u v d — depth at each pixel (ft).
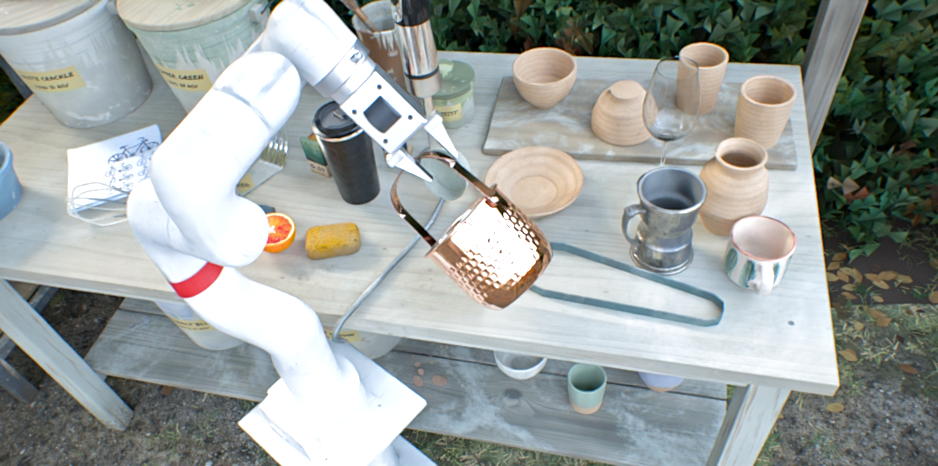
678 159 3.770
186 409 6.032
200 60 4.036
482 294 2.915
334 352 3.853
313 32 2.492
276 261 3.658
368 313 3.361
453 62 4.207
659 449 4.574
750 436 3.535
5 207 4.105
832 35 4.004
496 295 2.887
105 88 4.494
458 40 5.919
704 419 4.678
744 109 3.597
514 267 2.836
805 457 5.152
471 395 4.998
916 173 5.611
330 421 3.293
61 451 5.893
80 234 3.970
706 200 3.272
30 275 3.848
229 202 2.307
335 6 5.640
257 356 5.437
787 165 3.653
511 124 4.113
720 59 3.843
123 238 3.908
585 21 5.018
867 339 5.743
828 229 6.523
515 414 4.859
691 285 3.257
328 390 3.256
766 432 3.469
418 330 3.303
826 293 3.143
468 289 2.955
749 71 4.278
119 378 6.331
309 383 3.145
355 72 2.595
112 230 3.963
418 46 3.309
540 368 4.866
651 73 4.376
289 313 2.892
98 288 3.770
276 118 2.378
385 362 5.267
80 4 4.095
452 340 3.298
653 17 4.873
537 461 5.365
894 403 5.352
